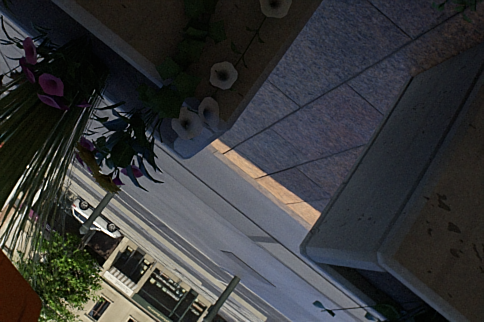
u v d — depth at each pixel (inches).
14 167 38.83
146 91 36.24
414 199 37.67
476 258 36.78
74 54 39.84
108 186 37.60
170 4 36.97
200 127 35.93
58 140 41.95
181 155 51.89
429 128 43.28
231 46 36.06
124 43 36.33
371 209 43.38
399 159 44.88
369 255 38.69
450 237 36.78
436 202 37.03
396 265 36.24
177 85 35.50
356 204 46.98
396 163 44.91
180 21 36.87
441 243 36.64
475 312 36.19
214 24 35.72
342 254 43.28
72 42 40.54
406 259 36.20
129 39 36.32
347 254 42.35
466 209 37.22
